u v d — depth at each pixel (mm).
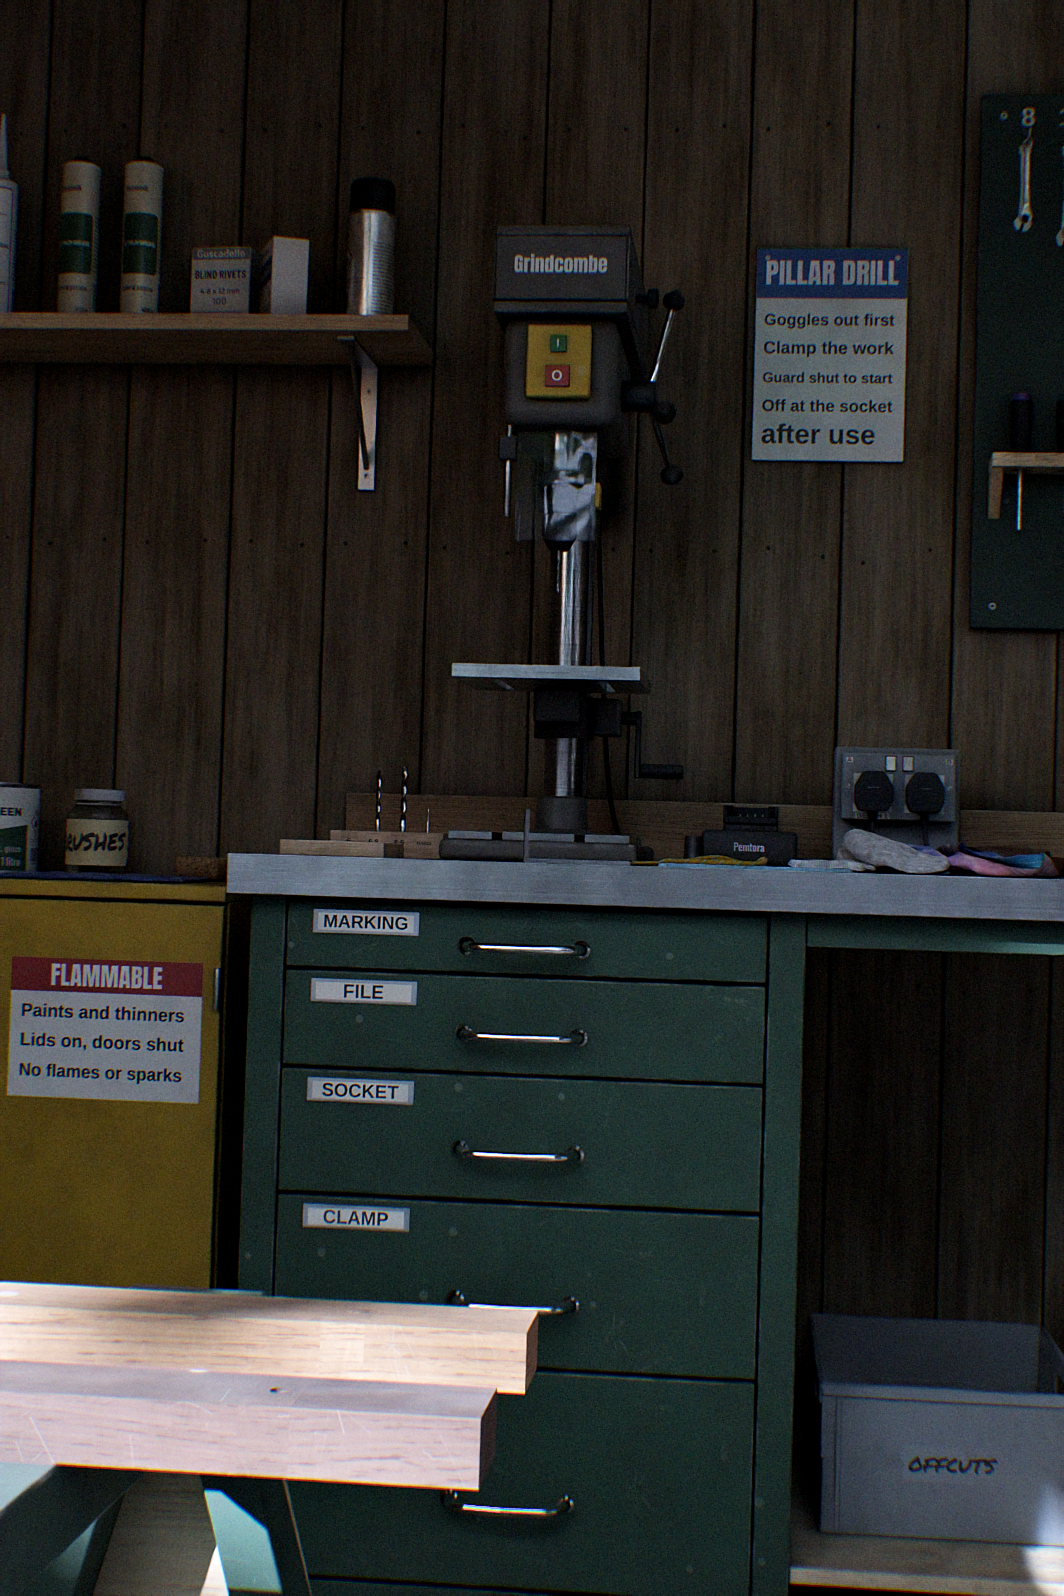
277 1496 1421
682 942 2508
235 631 3265
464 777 3221
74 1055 2790
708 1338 2487
